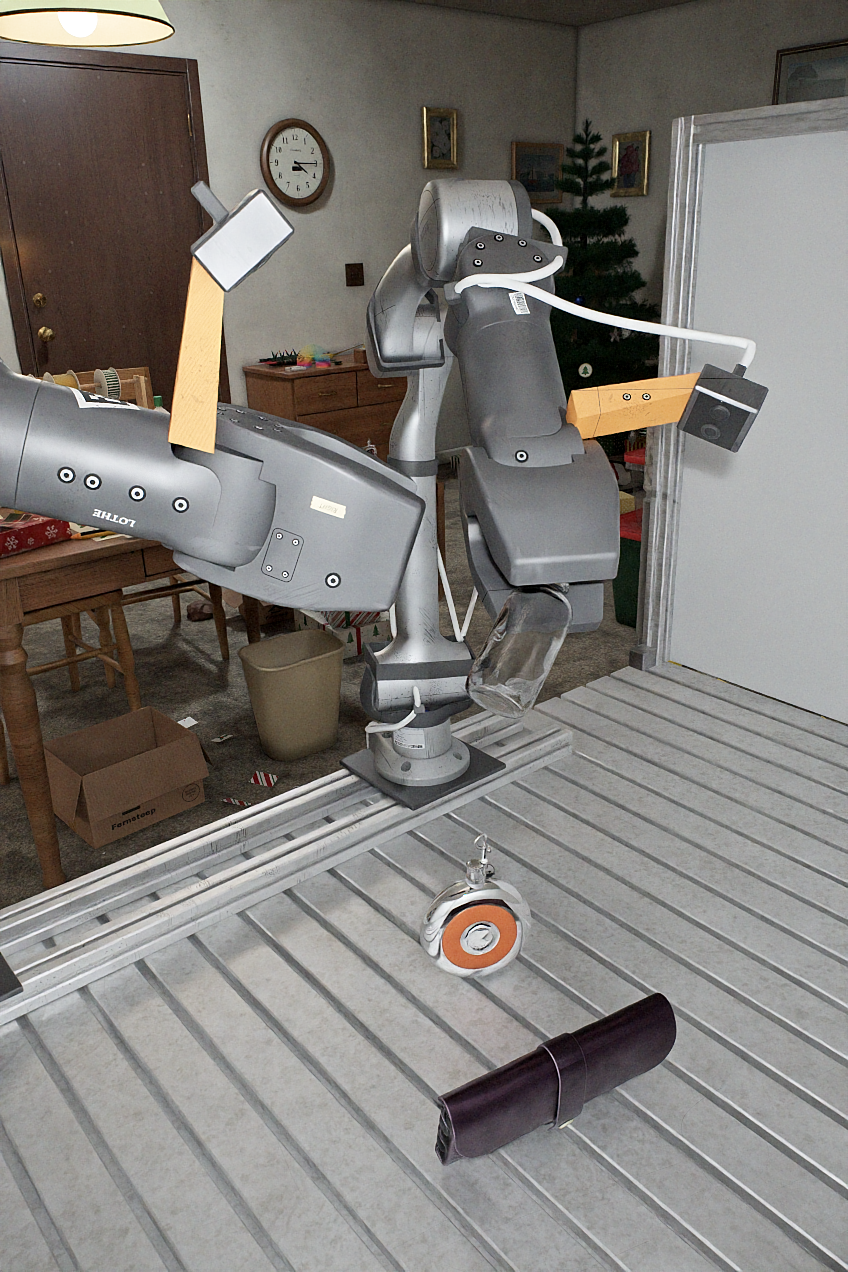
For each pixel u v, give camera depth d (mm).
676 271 1231
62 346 4499
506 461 592
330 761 2708
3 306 4295
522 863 1001
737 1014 792
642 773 1145
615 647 3391
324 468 487
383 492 495
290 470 489
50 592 2027
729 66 5264
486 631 3557
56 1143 696
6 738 2886
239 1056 766
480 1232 627
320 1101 724
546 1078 653
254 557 512
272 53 4758
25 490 472
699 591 1367
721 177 1185
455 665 1039
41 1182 667
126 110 4402
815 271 1126
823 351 1143
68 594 2053
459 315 676
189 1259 614
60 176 4301
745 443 1252
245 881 924
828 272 1115
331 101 5022
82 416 473
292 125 4882
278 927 907
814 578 1226
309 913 944
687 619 1396
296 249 5119
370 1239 636
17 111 4127
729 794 1099
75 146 4307
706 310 1246
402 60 5218
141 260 4623
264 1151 685
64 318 4472
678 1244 615
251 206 432
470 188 692
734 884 948
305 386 4848
